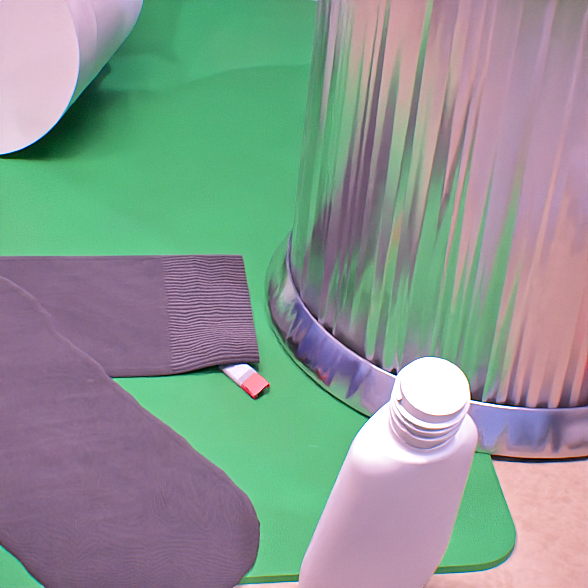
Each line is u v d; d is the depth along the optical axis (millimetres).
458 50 616
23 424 692
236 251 810
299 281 744
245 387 719
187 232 821
